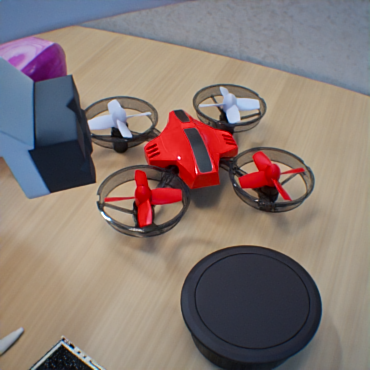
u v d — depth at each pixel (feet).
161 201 0.794
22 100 0.296
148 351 0.680
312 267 0.798
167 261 0.798
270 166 0.824
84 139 0.338
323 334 0.706
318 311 0.654
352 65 1.172
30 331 0.690
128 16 1.336
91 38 1.339
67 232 0.832
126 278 0.771
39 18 0.181
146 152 0.875
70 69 1.214
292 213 0.885
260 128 1.062
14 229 0.831
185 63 1.249
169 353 0.679
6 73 0.293
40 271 0.771
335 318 0.727
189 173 0.832
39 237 0.821
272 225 0.863
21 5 0.172
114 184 0.921
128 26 1.358
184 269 0.788
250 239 0.838
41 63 0.875
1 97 0.278
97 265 0.786
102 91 1.143
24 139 0.280
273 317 0.645
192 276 0.690
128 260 0.796
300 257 0.813
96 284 0.759
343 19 1.103
